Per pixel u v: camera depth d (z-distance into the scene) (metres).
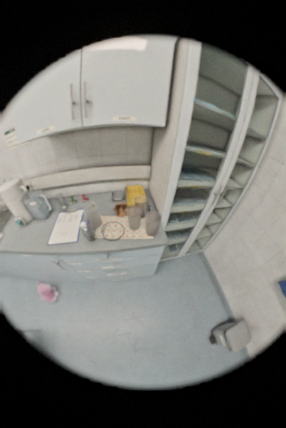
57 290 0.905
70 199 0.857
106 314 0.847
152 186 0.911
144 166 0.853
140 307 0.956
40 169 0.644
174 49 0.188
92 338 0.615
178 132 0.392
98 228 0.650
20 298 0.628
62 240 0.545
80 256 0.592
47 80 0.155
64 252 0.497
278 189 0.478
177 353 0.568
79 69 0.177
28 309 0.585
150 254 0.741
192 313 0.907
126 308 0.932
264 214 0.611
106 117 0.367
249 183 0.703
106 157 0.770
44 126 0.293
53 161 0.649
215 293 1.071
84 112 0.302
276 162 0.451
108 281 1.141
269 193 0.554
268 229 0.577
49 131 0.319
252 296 0.619
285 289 0.319
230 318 0.787
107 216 0.737
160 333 0.746
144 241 0.619
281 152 0.393
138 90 0.310
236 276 0.855
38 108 0.224
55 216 0.685
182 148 0.446
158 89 0.317
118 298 1.006
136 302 0.996
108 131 0.639
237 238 0.889
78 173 0.749
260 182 0.616
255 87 0.213
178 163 0.496
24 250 0.429
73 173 0.736
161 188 0.690
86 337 0.606
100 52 0.144
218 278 1.116
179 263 1.407
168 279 1.231
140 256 0.732
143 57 0.196
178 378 0.340
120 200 0.889
